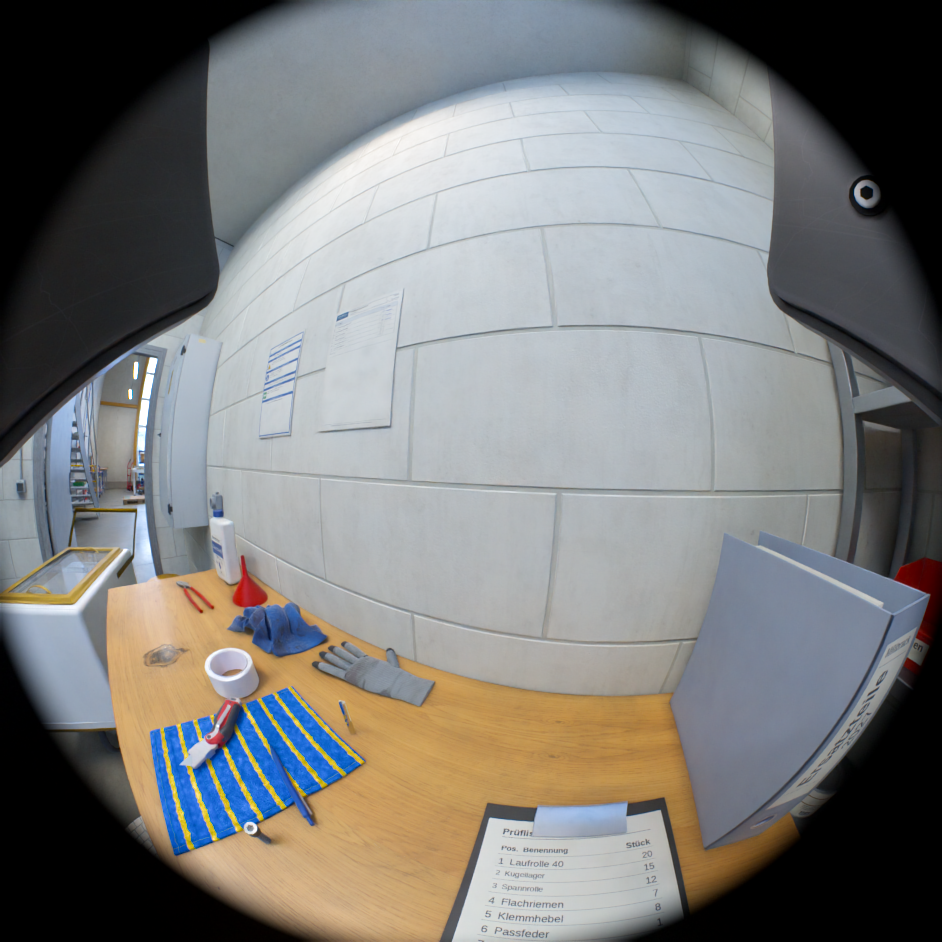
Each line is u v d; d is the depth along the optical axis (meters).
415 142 0.526
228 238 1.179
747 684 0.112
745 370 0.262
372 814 0.114
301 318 0.623
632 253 0.324
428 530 0.456
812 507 0.197
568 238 0.366
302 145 0.638
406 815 0.122
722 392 0.283
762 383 0.248
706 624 0.247
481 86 0.427
